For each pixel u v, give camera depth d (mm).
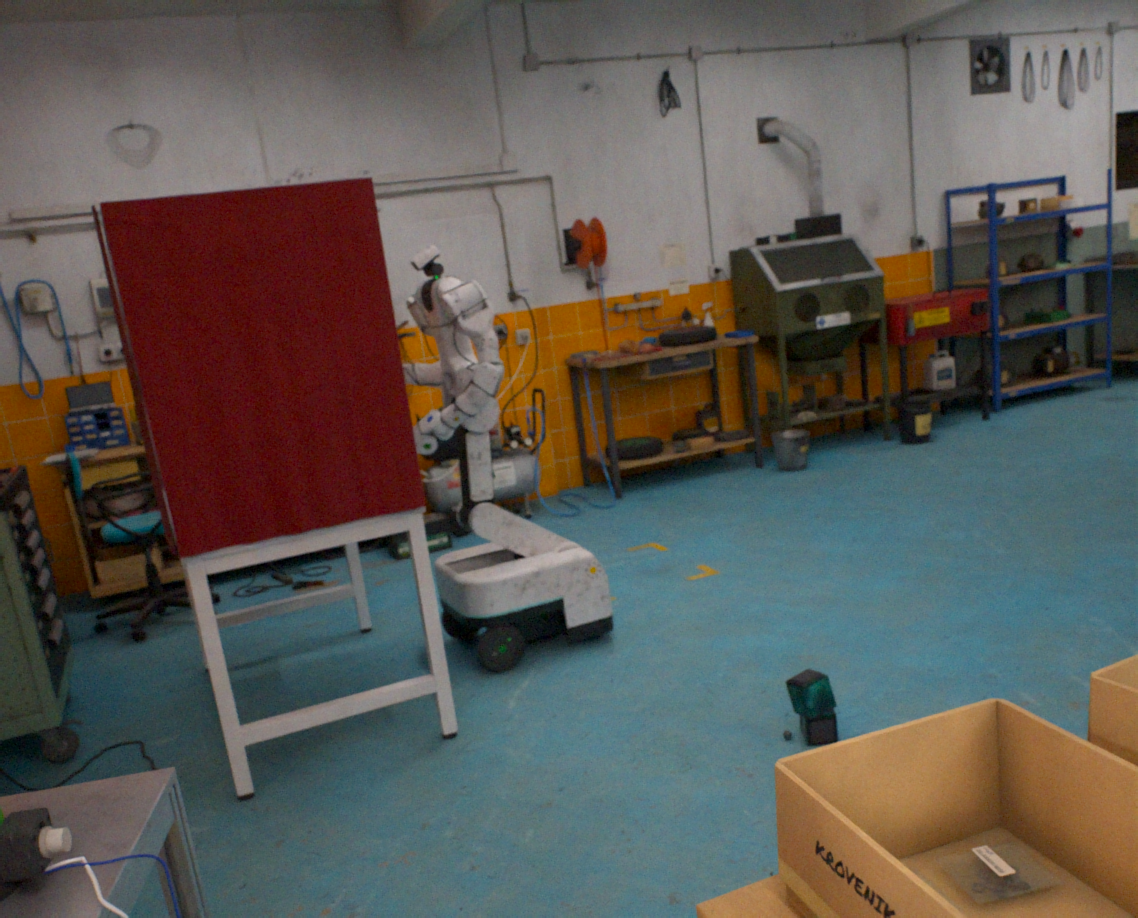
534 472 6261
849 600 4258
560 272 6719
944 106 7586
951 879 1030
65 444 5811
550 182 6541
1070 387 8300
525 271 6527
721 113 6937
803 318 7383
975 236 7904
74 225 5600
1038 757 1026
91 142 5595
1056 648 3551
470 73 6275
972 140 7733
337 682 4097
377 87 6090
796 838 977
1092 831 973
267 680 4217
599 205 6735
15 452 5724
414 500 3228
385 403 3140
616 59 6582
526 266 6525
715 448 6738
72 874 1132
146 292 2834
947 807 1078
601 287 6639
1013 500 5374
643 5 6600
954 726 1059
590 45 6520
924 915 789
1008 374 7841
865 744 1029
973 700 3256
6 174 5476
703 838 2696
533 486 6292
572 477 7009
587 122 6603
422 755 3374
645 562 5139
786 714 3327
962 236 7859
